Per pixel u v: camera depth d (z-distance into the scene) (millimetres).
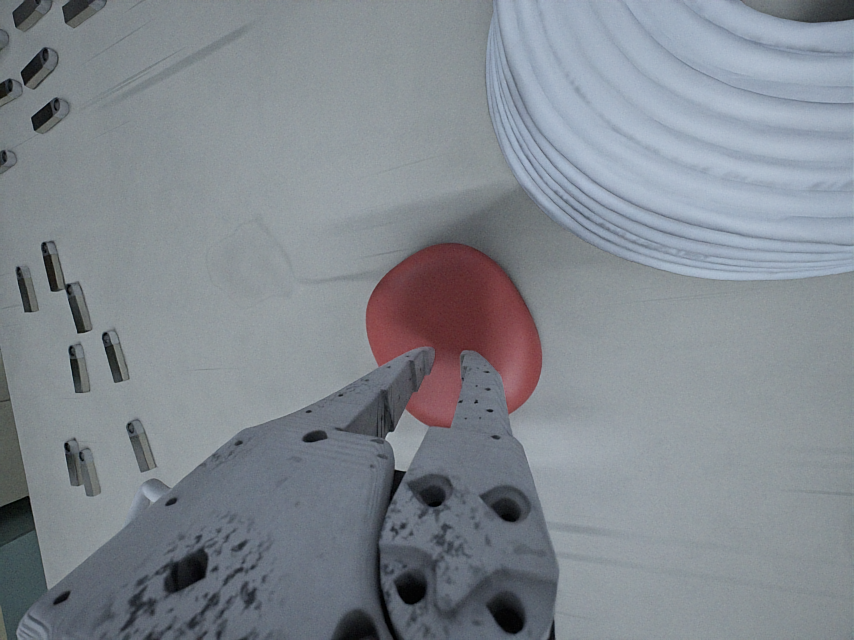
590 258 124
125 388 231
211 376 200
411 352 109
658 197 72
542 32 75
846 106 57
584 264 125
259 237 177
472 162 135
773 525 113
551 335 131
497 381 86
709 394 115
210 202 187
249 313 185
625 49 68
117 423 238
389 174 148
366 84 148
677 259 90
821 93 60
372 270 156
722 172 66
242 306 186
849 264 77
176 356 209
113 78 204
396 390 91
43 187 241
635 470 126
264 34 163
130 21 194
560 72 75
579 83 73
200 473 52
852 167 58
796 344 106
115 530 253
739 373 112
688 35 65
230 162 179
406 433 158
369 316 140
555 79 75
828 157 59
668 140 67
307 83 158
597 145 75
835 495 107
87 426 252
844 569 108
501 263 135
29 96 235
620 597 132
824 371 104
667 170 69
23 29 227
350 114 152
